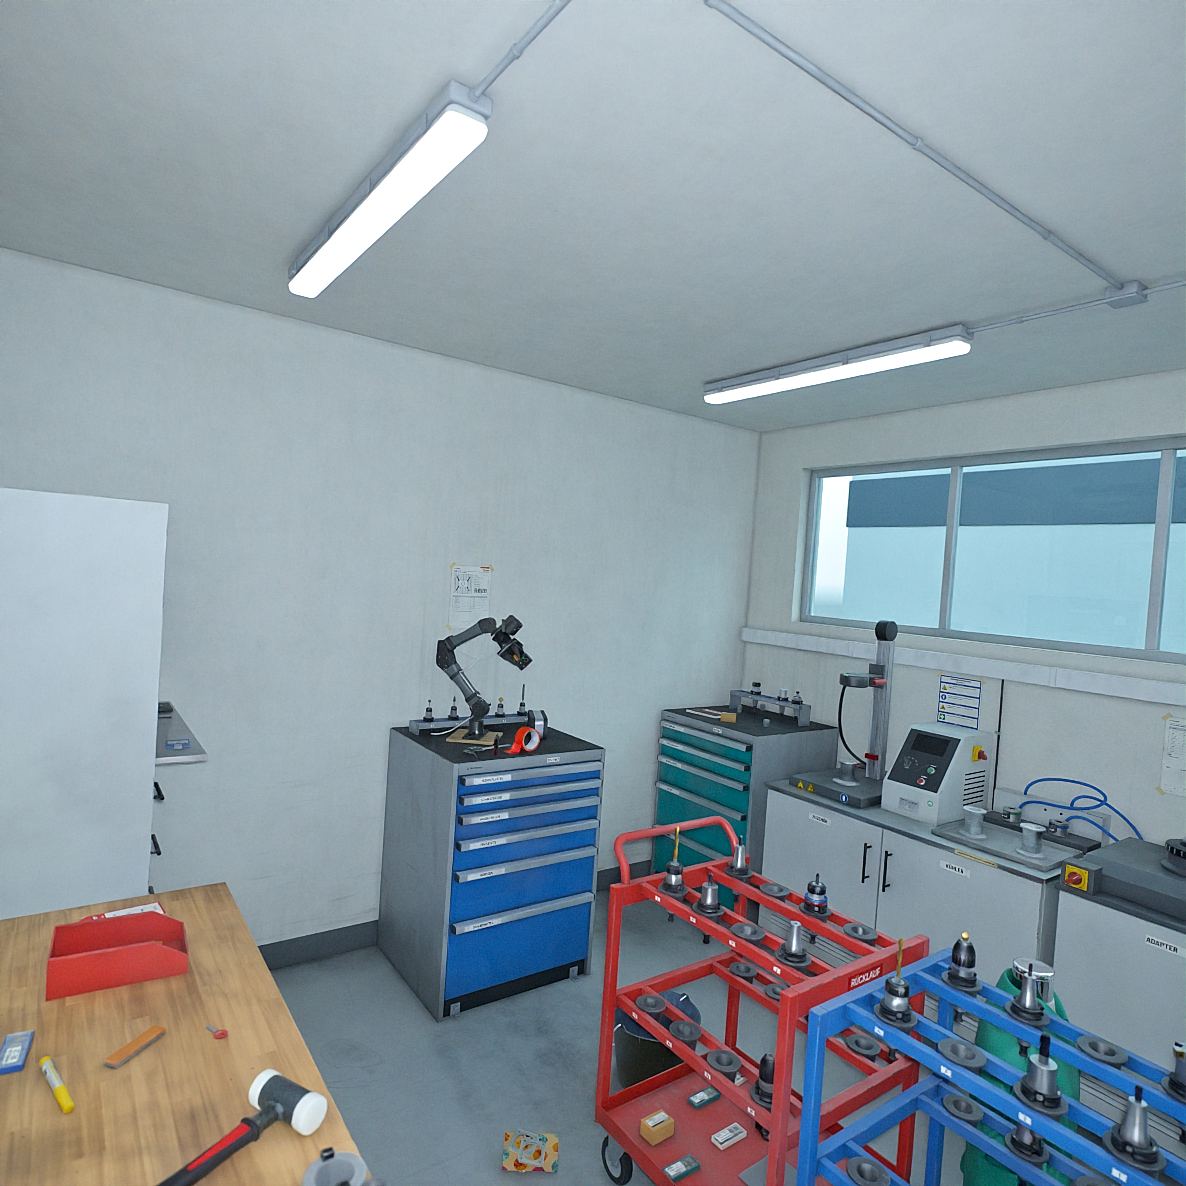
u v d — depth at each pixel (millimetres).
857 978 1768
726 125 1557
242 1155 1049
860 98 1428
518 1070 2610
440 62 1421
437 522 3441
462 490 3505
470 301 2693
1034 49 1285
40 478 2580
